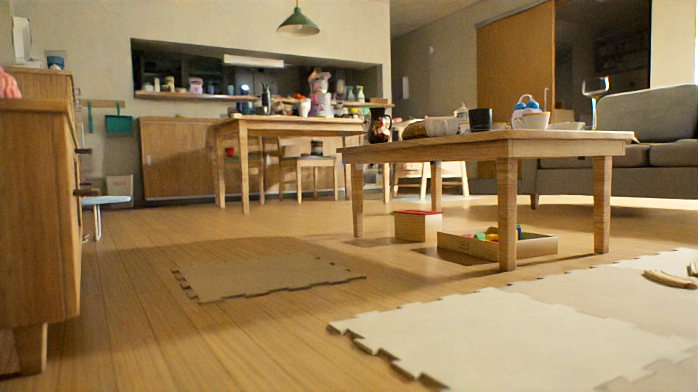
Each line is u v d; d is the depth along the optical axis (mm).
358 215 2067
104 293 1218
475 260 1510
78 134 4315
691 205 3112
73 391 668
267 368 728
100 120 4397
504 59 5635
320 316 978
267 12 5143
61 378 712
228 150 4293
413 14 6438
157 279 1362
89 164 4370
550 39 5073
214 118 4630
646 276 1208
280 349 804
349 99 5644
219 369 729
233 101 4955
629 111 2999
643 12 6308
